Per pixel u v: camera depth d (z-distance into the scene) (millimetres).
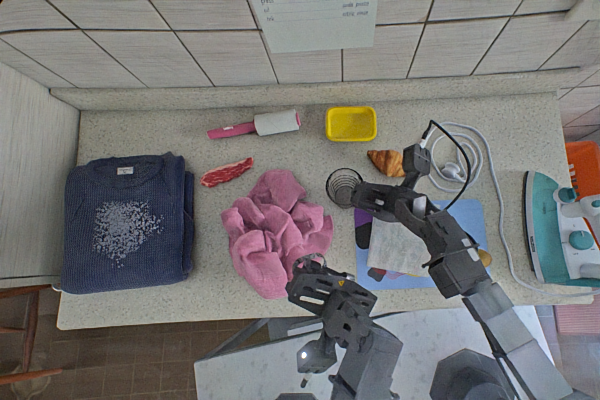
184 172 571
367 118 616
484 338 642
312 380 629
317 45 474
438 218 344
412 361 635
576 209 480
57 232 567
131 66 514
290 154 608
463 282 296
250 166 595
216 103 605
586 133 907
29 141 530
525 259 572
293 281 319
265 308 558
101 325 560
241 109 625
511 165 603
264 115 573
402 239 572
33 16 414
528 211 569
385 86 572
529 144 610
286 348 640
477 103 626
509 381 333
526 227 575
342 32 449
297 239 526
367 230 580
